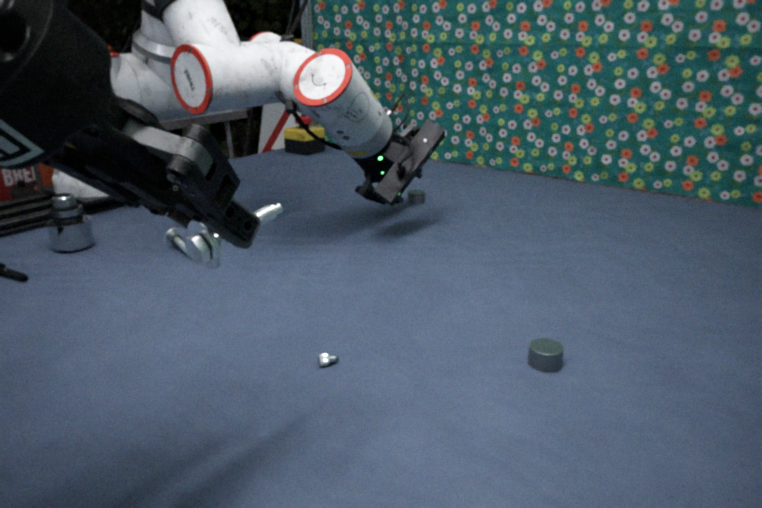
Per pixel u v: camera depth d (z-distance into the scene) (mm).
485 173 1218
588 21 1069
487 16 1177
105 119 264
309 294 693
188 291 702
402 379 531
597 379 531
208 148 279
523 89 1174
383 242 851
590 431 465
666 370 544
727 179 1011
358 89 733
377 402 500
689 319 635
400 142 868
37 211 920
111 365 555
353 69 721
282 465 431
